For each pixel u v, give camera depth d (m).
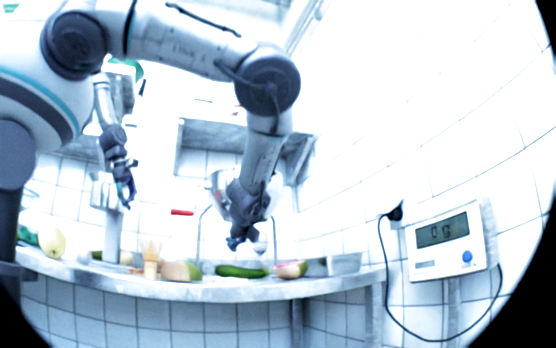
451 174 0.551
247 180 0.419
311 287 0.572
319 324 0.939
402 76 0.776
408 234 0.549
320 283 0.583
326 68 1.283
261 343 0.965
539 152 0.307
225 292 0.513
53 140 0.315
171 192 1.211
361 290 0.772
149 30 0.269
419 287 0.547
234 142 1.306
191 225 1.167
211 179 0.833
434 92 0.640
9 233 0.213
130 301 0.896
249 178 0.416
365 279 0.619
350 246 0.899
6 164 0.219
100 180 0.692
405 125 0.745
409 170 0.704
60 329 0.679
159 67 1.521
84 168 1.108
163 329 0.878
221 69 0.303
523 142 0.354
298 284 0.568
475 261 0.345
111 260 0.736
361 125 0.969
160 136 1.325
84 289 0.840
